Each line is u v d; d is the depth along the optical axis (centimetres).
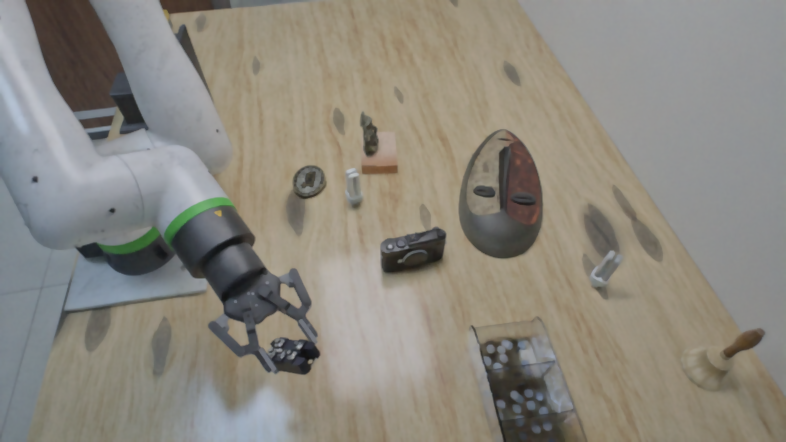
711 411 78.9
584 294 92.4
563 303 91.2
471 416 78.5
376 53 142.2
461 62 139.4
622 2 107.6
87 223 53.9
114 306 90.8
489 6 158.9
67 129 55.2
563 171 112.5
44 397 80.4
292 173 112.1
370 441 76.1
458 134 120.4
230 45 144.8
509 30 149.9
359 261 97.0
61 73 192.7
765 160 77.8
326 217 104.0
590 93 125.5
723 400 80.0
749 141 80.3
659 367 83.5
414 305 90.9
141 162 59.4
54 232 52.1
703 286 93.5
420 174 111.9
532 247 99.2
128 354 85.0
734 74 81.4
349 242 99.9
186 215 59.7
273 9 157.8
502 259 97.3
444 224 102.8
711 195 90.0
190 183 61.6
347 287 93.3
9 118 52.6
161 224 61.0
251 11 157.0
